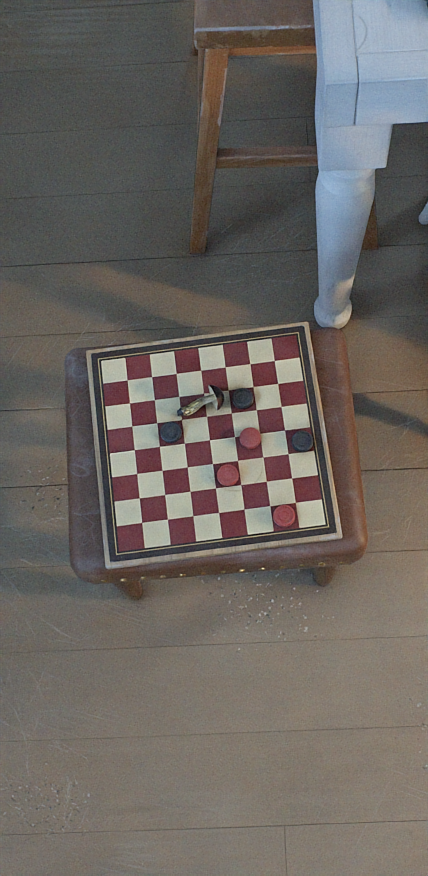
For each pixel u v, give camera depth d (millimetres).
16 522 1899
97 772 1765
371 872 1699
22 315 2019
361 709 1775
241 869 1709
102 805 1749
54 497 1909
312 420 1524
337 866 1704
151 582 1855
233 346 1564
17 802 1757
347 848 1711
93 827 1739
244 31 1473
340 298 1861
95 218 2073
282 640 1815
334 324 1942
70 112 2148
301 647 1810
